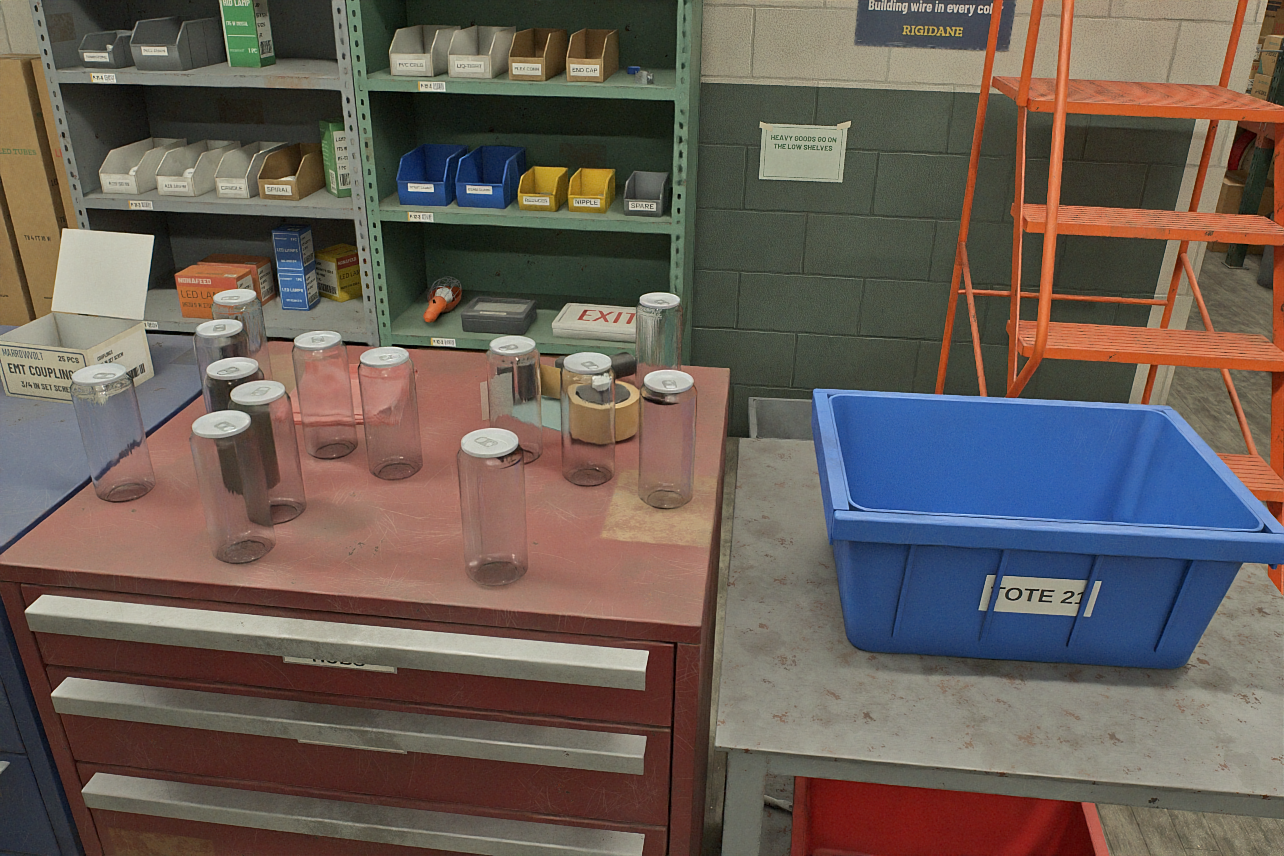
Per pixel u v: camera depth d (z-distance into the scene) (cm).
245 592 103.1
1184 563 103.4
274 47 314.6
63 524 112.6
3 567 105.6
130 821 120.7
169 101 325.9
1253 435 365.2
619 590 103.3
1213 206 303.9
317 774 113.3
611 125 313.1
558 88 266.4
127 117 318.5
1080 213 240.9
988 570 105.9
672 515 117.0
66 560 106.1
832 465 111.9
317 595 102.2
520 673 99.6
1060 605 107.5
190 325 309.7
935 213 314.7
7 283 339.3
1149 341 234.7
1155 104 234.0
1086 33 287.6
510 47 290.3
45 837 124.0
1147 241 310.7
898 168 310.2
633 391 135.1
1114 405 128.1
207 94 323.5
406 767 111.2
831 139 308.5
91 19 297.7
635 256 330.4
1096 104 235.0
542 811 111.7
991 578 106.3
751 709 104.9
